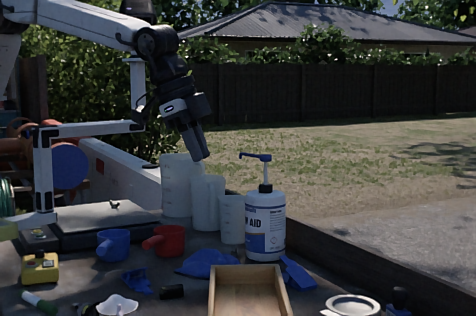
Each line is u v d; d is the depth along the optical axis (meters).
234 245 1.576
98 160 4.112
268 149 9.782
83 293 1.237
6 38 1.066
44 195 1.362
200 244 1.586
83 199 3.533
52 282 1.292
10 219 1.315
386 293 1.192
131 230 1.571
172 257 1.475
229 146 10.137
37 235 1.502
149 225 1.600
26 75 7.274
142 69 1.501
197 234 1.682
